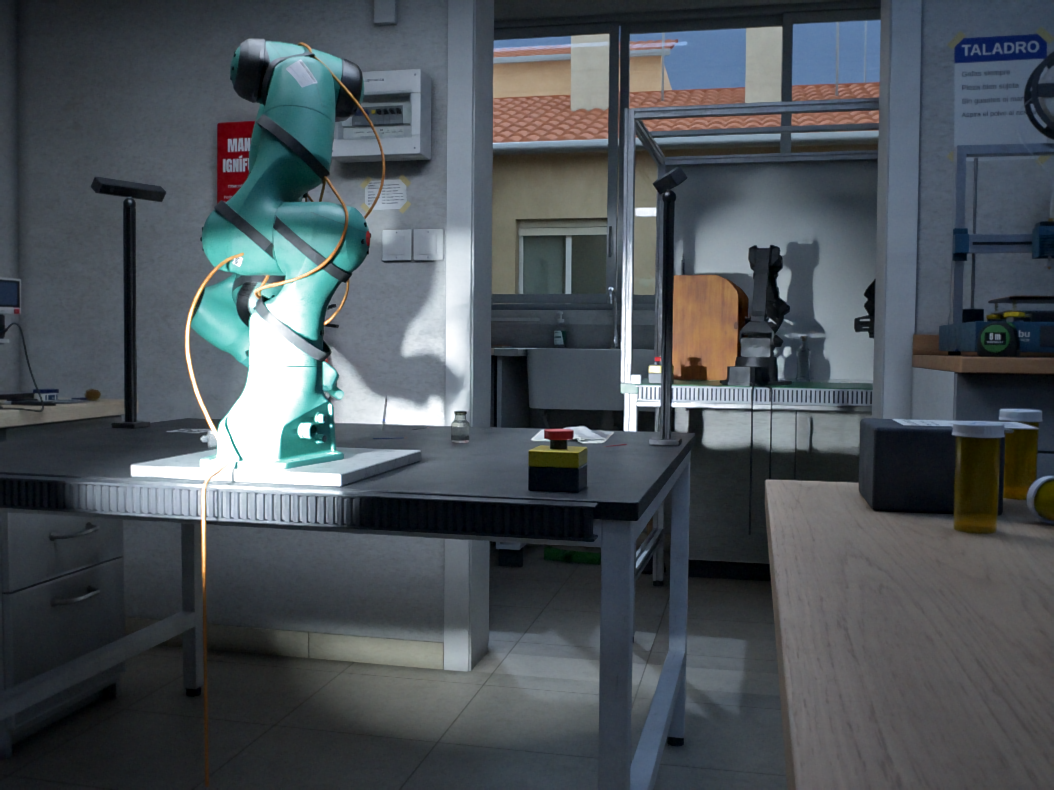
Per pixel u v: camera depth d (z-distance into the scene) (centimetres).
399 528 129.7
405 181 274.6
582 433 214.8
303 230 147.7
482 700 254.2
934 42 243.8
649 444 197.3
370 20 274.9
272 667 278.1
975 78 242.0
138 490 138.5
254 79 161.2
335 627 285.3
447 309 273.0
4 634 212.4
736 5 429.0
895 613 54.9
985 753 35.8
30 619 218.1
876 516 86.7
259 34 282.2
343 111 168.8
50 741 223.6
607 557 127.7
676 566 224.0
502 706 250.1
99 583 241.7
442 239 272.3
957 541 75.6
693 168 371.9
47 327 301.4
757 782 207.1
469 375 272.5
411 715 243.3
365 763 214.9
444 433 219.3
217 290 182.2
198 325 181.4
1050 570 65.7
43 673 203.6
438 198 272.9
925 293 247.0
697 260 373.1
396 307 276.9
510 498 129.3
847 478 372.3
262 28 281.9
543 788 203.7
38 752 217.4
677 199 373.9
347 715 242.8
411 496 130.2
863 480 96.5
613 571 127.6
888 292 248.1
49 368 301.9
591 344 447.2
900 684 43.2
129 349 224.7
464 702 252.7
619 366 394.9
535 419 453.3
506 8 448.6
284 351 149.2
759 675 275.3
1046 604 56.9
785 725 42.0
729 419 380.8
